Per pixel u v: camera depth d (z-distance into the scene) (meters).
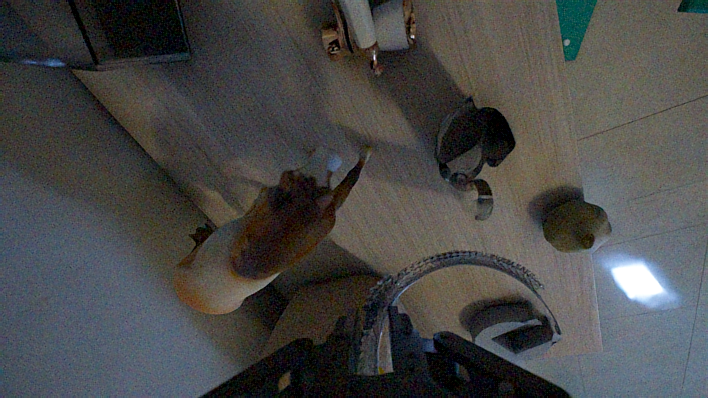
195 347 0.255
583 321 0.304
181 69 0.213
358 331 0.157
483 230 0.255
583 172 1.028
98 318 0.201
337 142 0.228
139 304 0.227
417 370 0.091
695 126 0.882
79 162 0.222
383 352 0.233
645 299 1.332
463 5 0.164
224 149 0.248
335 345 0.121
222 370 0.270
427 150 0.220
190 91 0.222
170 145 0.255
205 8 0.186
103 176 0.234
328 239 0.292
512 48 0.173
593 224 0.200
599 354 1.630
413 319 0.348
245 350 0.300
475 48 0.176
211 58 0.205
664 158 0.953
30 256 0.180
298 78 0.203
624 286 1.306
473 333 0.314
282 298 0.375
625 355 1.600
